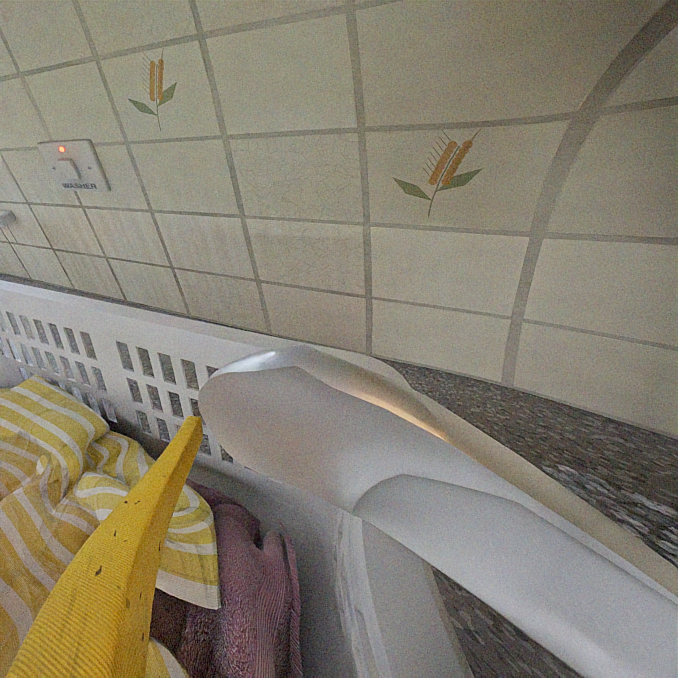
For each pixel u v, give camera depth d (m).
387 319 0.442
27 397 0.448
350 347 0.496
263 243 0.469
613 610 0.139
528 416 0.393
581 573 0.142
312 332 0.515
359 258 0.416
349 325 0.476
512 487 0.109
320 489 0.156
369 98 0.322
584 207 0.296
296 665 0.295
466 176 0.317
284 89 0.353
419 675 0.166
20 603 0.306
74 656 0.072
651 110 0.261
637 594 0.139
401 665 0.167
